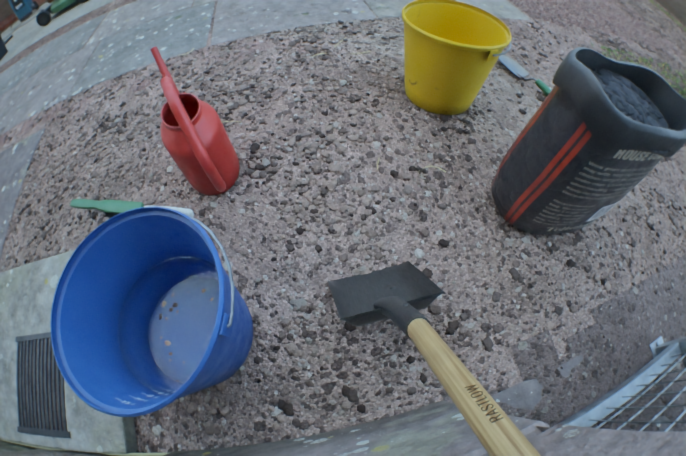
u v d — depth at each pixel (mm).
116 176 765
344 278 628
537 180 523
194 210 710
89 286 408
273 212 705
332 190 725
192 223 408
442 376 217
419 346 266
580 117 387
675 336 521
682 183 763
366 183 738
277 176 752
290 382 536
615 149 379
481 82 745
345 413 510
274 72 953
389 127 828
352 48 1026
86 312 396
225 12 1237
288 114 857
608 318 562
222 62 1011
